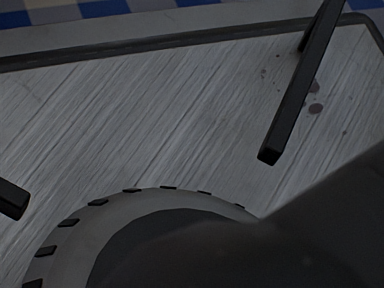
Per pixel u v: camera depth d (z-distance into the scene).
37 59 0.280
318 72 0.310
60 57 0.282
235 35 0.311
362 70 0.317
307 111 0.298
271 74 0.302
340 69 0.314
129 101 0.277
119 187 0.259
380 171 0.052
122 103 0.276
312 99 0.302
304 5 0.442
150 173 0.265
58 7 0.397
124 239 0.226
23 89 0.267
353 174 0.051
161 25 0.404
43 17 0.391
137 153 0.267
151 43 0.298
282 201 0.274
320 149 0.290
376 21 0.458
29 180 0.251
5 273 0.233
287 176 0.280
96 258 0.220
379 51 0.326
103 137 0.267
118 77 0.281
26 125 0.261
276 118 0.253
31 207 0.246
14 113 0.262
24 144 0.257
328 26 0.280
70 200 0.251
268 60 0.305
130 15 0.402
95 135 0.266
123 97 0.277
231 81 0.295
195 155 0.274
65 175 0.255
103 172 0.260
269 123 0.290
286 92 0.263
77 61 0.283
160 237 0.051
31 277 0.227
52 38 0.381
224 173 0.273
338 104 0.304
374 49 0.326
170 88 0.285
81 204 0.252
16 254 0.237
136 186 0.261
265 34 0.316
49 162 0.256
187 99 0.285
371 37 0.329
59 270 0.221
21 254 0.238
